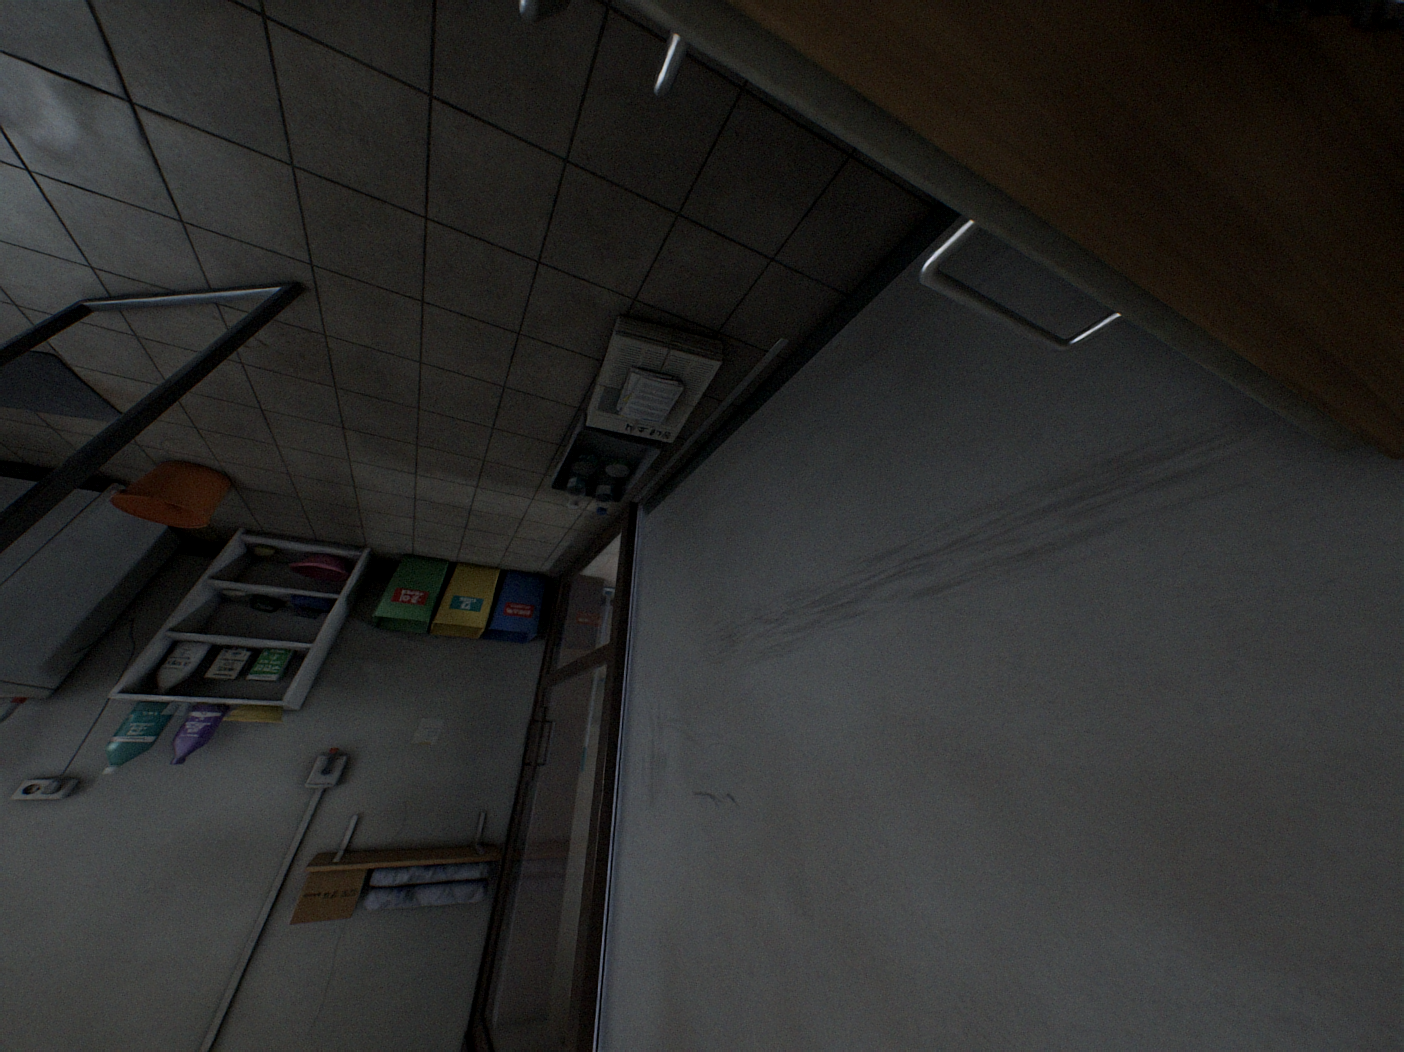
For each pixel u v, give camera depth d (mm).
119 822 1581
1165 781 348
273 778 1798
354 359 1135
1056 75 132
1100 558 428
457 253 888
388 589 2118
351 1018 1538
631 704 1276
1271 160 150
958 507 575
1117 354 470
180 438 1442
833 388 895
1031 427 525
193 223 846
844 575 712
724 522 1124
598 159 743
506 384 1203
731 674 896
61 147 741
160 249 891
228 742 1806
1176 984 315
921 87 135
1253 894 299
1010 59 129
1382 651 285
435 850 1821
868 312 871
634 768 1137
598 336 1059
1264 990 285
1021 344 569
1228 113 139
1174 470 401
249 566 2175
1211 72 131
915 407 691
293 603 1985
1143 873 344
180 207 821
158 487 1465
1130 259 180
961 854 453
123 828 1577
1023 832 415
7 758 1564
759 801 721
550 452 1474
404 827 1870
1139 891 343
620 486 1642
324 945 1606
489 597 2291
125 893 1501
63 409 1320
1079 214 165
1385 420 261
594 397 1141
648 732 1131
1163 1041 312
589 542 2101
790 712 722
